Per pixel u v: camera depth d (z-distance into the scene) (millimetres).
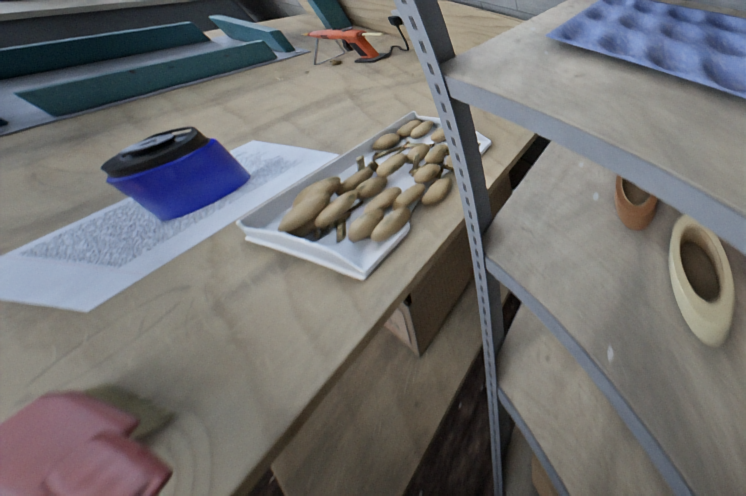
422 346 910
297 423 500
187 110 1019
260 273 627
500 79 320
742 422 395
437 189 678
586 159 642
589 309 444
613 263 484
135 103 1063
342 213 656
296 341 548
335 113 958
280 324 567
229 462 483
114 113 1031
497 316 652
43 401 521
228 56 1167
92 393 542
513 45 398
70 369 580
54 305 648
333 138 871
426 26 327
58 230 753
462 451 926
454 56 368
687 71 319
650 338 427
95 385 561
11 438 503
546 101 286
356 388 901
